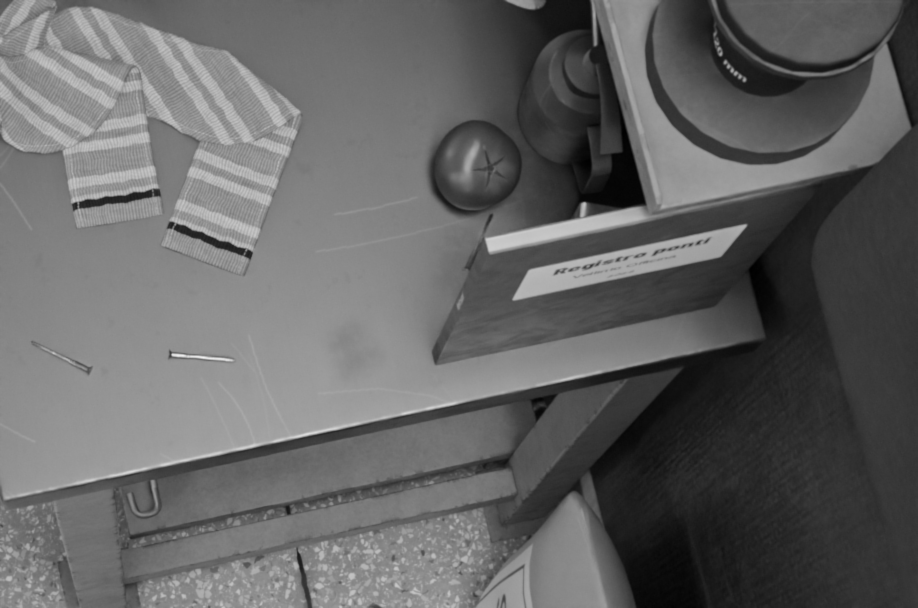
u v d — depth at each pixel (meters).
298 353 1.771
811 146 1.442
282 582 2.622
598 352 1.776
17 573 2.619
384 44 1.823
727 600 2.126
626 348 1.777
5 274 1.780
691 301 1.746
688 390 2.112
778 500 1.910
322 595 2.620
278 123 1.796
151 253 1.785
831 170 1.460
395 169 1.802
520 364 1.773
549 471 2.320
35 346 1.769
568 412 2.170
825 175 1.461
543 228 1.482
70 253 1.784
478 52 1.823
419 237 1.792
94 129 1.799
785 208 1.529
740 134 1.437
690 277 1.667
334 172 1.801
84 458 1.752
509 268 1.524
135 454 1.753
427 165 1.804
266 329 1.775
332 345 1.773
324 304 1.780
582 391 2.095
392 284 1.784
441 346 1.725
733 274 1.688
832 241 1.415
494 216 1.796
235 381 1.766
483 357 1.773
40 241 1.786
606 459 2.488
